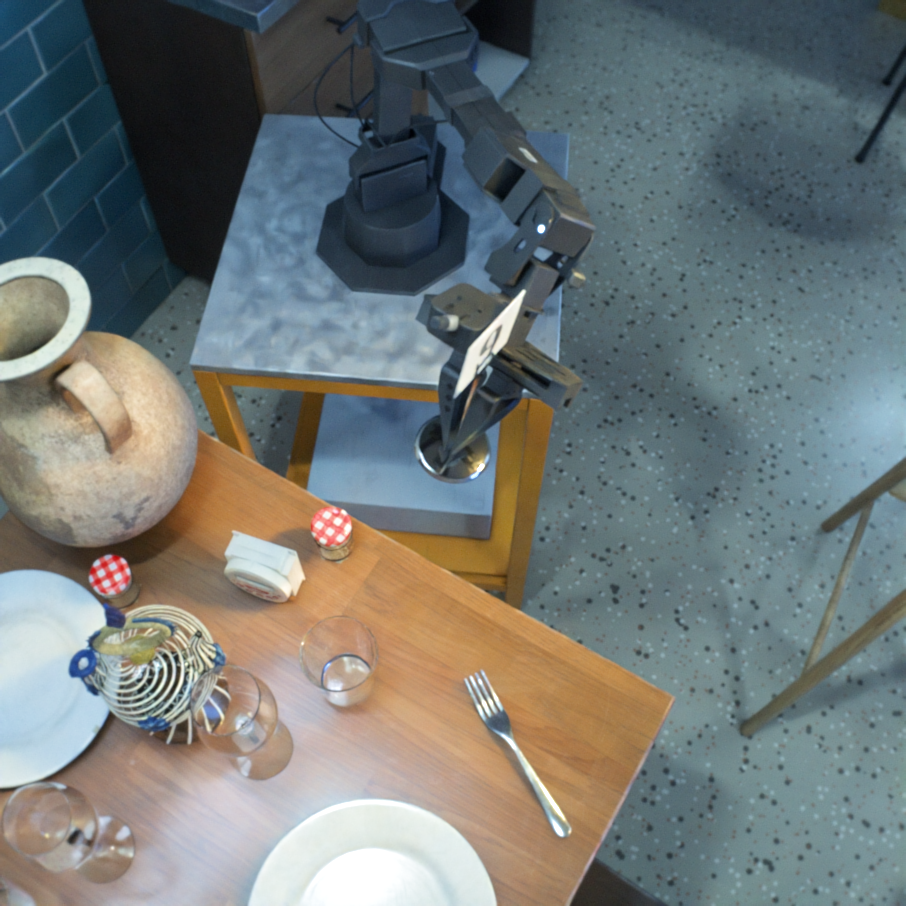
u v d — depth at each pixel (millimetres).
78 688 1040
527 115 2585
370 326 1278
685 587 1931
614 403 2139
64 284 889
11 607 1081
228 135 1678
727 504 2023
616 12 2824
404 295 1303
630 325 2244
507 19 2457
